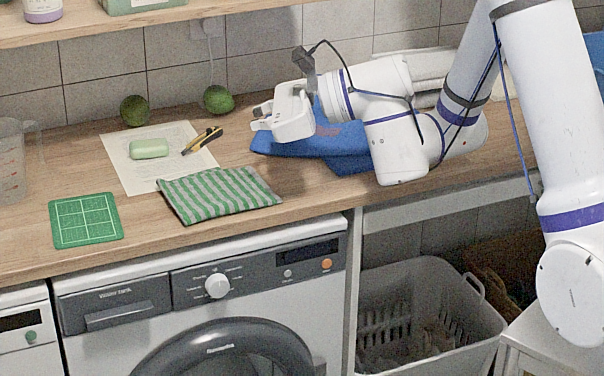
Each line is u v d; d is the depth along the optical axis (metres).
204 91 2.162
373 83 1.634
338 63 2.282
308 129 1.630
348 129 1.998
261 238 1.740
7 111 1.975
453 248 2.779
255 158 1.915
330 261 1.824
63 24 1.655
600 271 1.181
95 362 1.711
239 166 1.884
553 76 1.218
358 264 1.896
